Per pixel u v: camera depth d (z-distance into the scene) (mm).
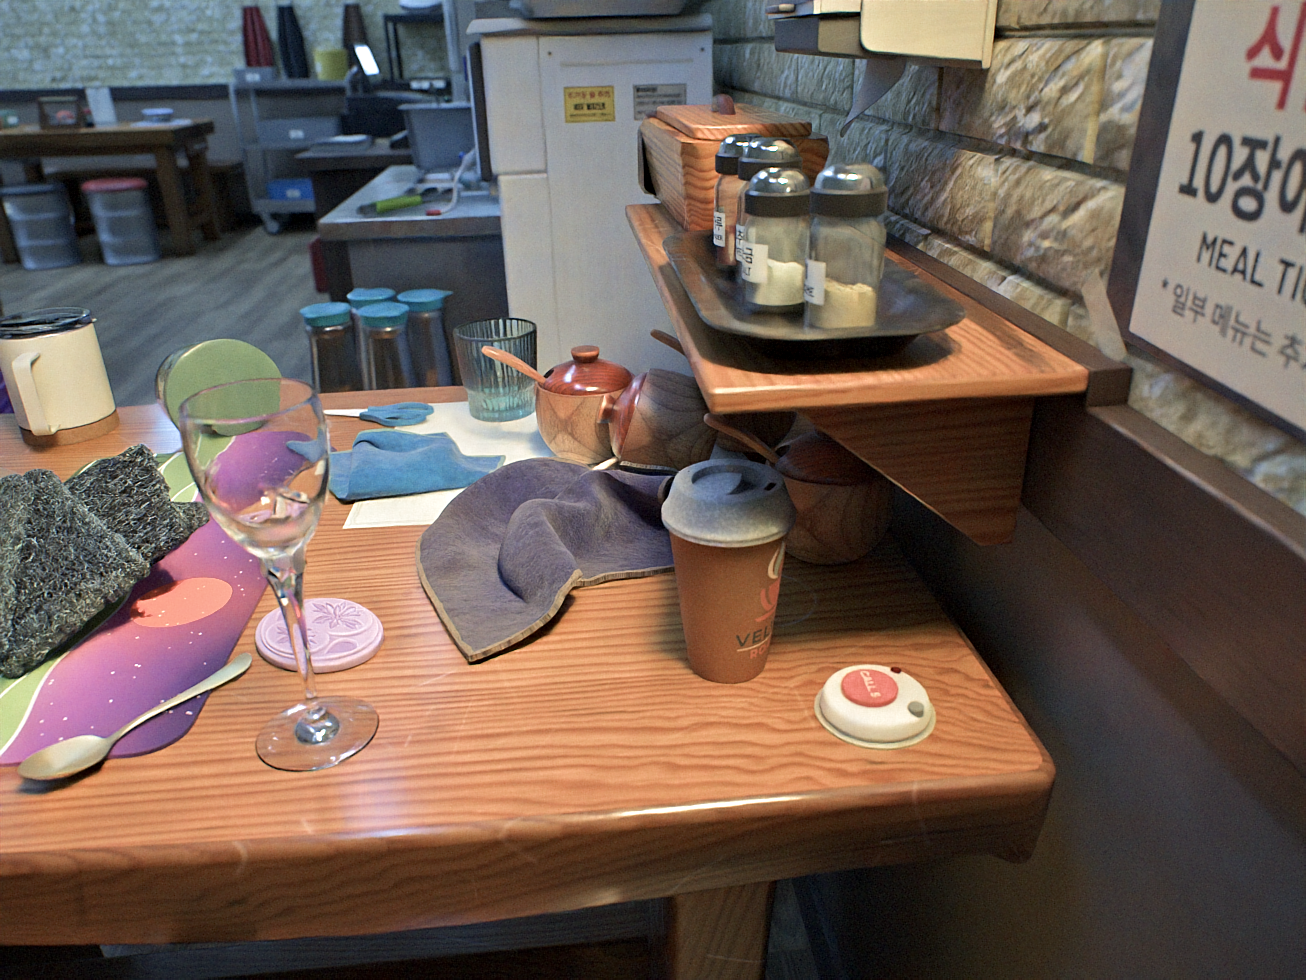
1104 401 484
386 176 2379
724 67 1578
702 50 1429
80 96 6330
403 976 971
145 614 667
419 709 569
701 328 561
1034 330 542
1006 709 556
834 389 468
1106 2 484
